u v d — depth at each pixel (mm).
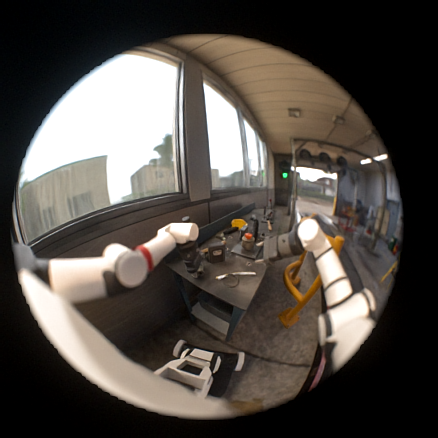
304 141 1606
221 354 473
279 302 1008
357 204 1745
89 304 315
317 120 989
